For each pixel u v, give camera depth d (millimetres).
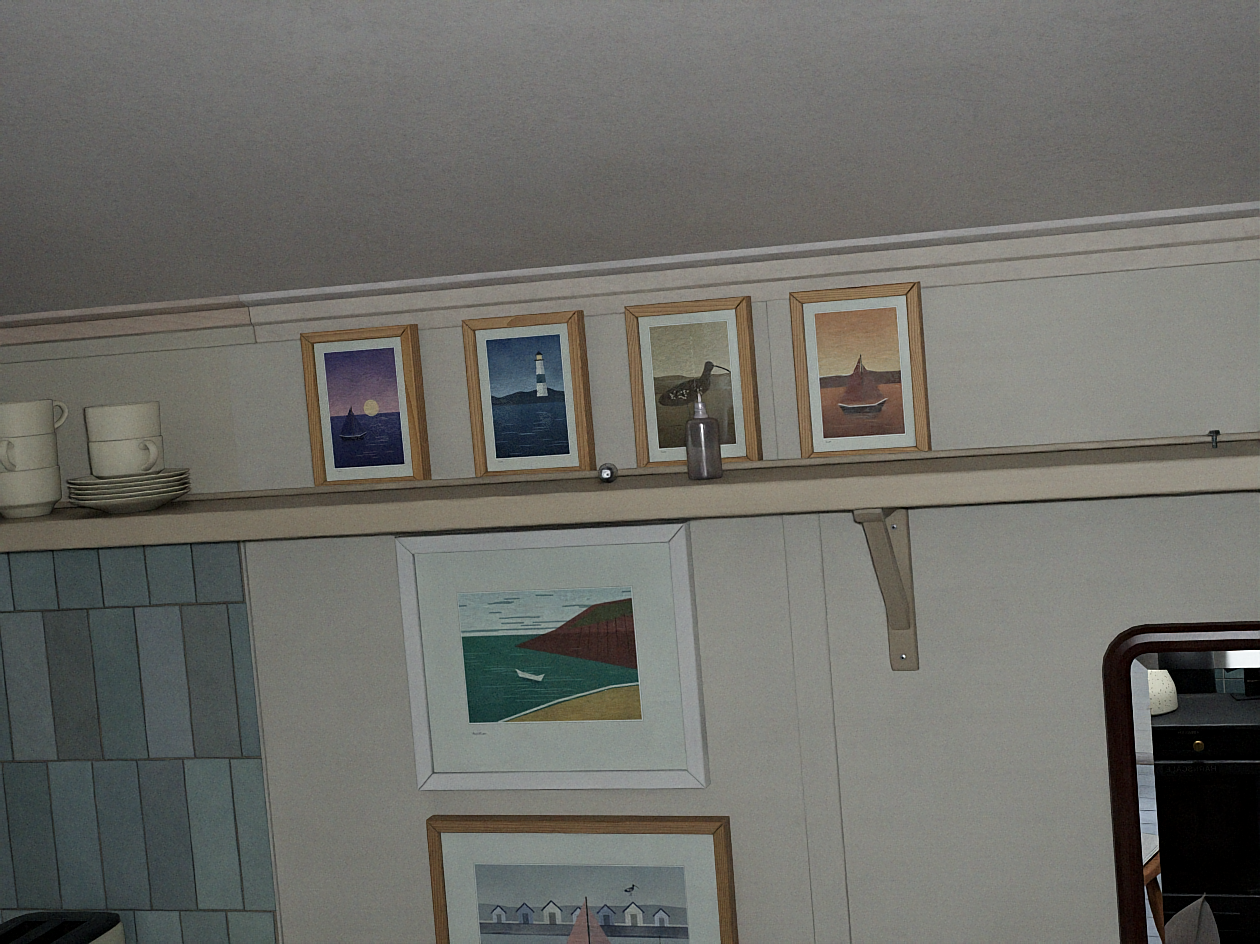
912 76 1698
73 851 2577
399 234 2144
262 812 2490
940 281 2174
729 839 2310
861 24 1588
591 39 1617
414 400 2325
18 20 1581
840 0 1543
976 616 2209
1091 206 2054
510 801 2397
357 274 2298
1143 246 2102
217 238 2159
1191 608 2141
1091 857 2201
